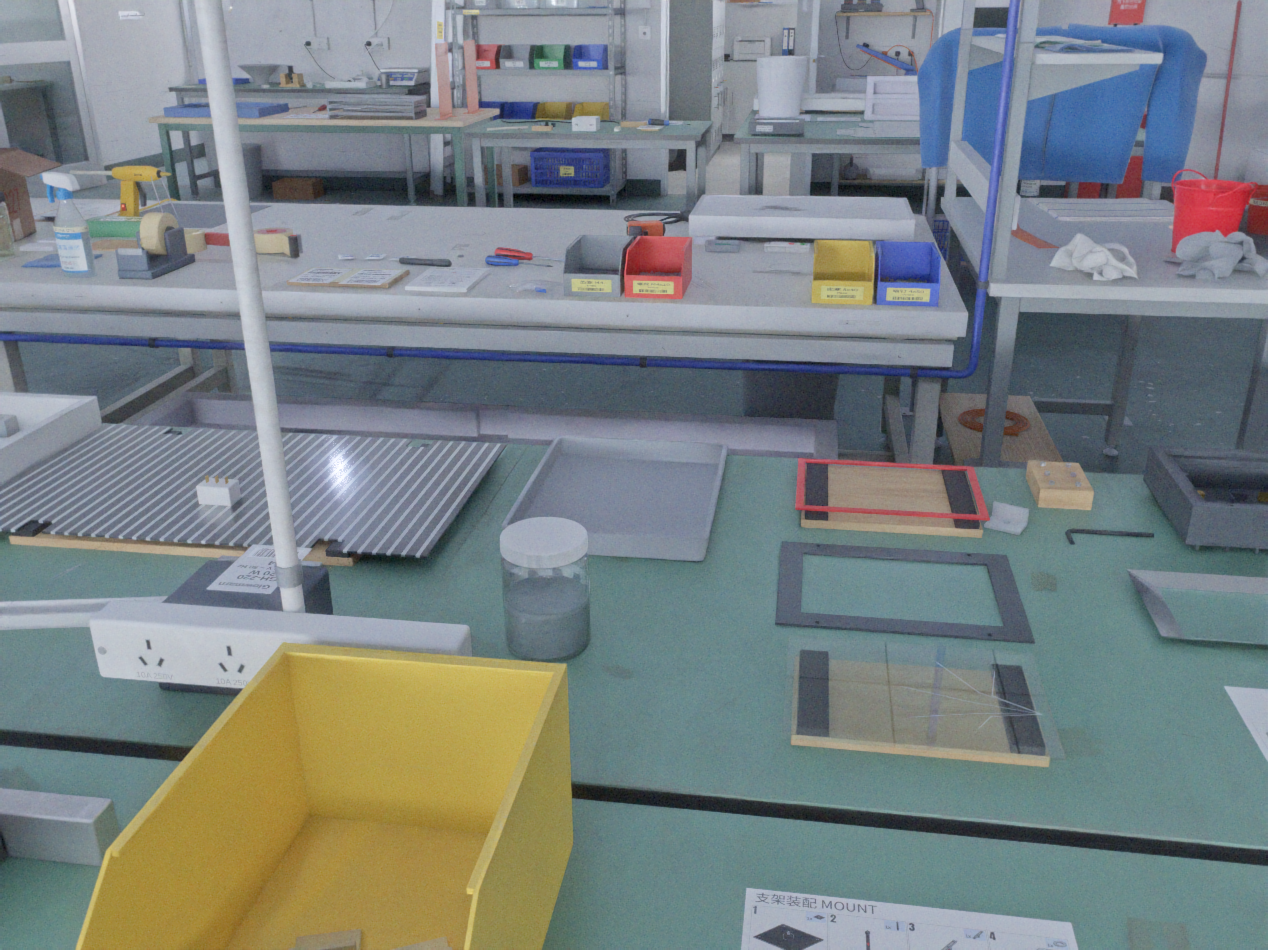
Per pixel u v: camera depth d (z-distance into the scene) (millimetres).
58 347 4798
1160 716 954
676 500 1361
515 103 8126
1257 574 1186
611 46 8033
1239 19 7384
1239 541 1220
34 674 1026
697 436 3133
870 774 885
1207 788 867
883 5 7668
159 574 1203
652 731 938
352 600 1147
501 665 755
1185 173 7781
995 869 788
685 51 9535
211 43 688
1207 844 816
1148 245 2742
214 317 2713
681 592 1158
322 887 771
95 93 9058
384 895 764
